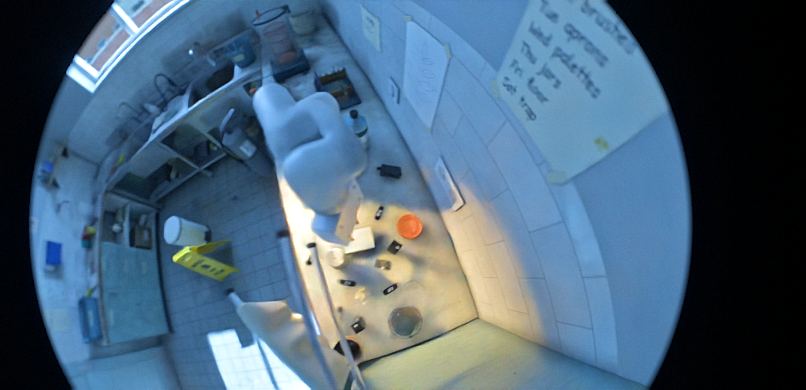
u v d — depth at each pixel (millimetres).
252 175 2001
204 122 1382
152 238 1882
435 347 631
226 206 1959
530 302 375
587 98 132
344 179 288
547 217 278
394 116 896
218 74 1367
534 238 326
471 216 567
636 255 118
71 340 607
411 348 705
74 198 988
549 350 306
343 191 322
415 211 830
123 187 1509
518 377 290
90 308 829
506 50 212
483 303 644
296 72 1071
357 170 287
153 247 1852
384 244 814
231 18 1030
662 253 80
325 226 354
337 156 266
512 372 316
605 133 128
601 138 136
